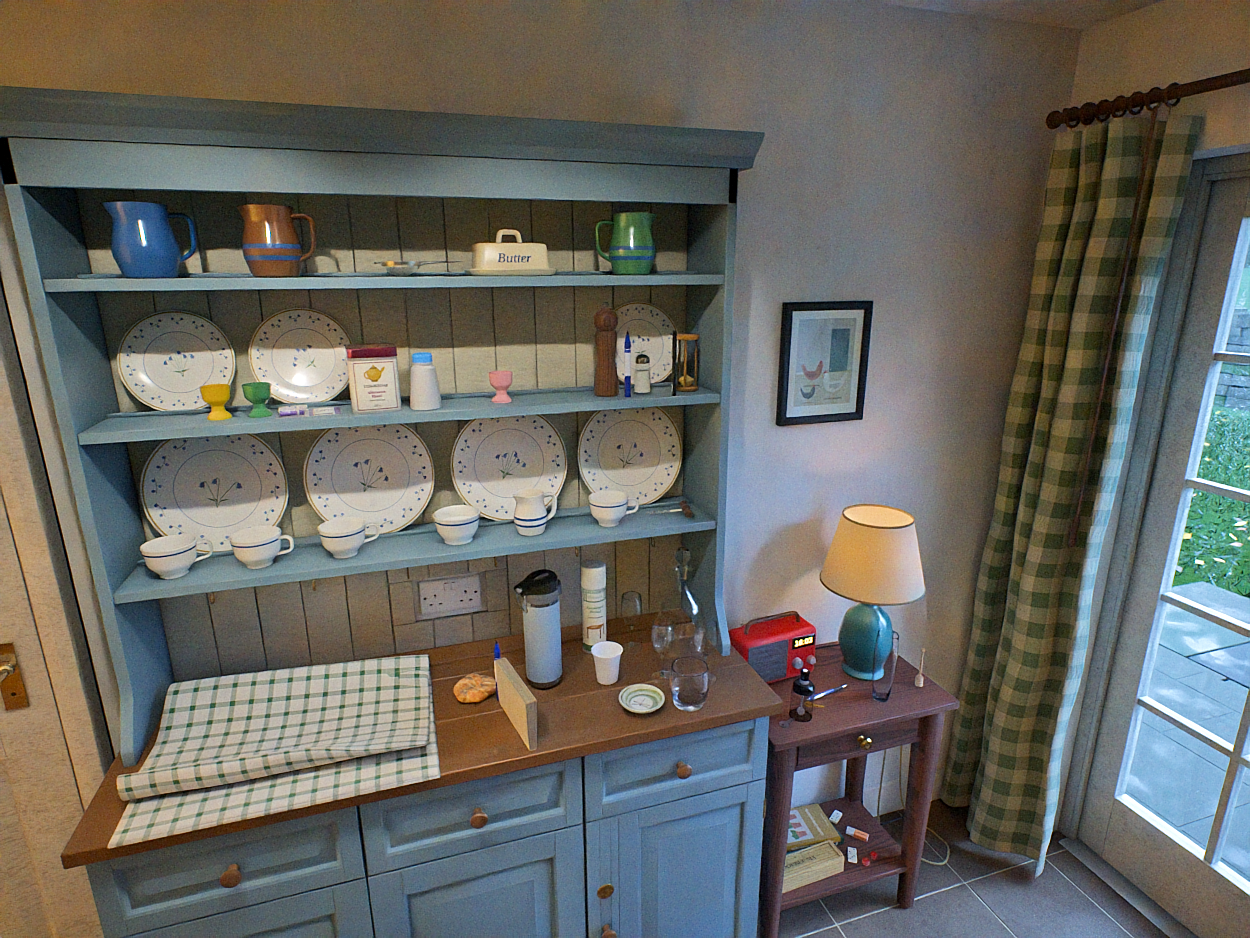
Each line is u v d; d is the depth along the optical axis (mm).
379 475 1538
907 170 1790
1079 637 1891
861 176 1755
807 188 1718
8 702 1414
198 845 1192
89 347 1265
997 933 1942
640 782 1457
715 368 1556
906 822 1961
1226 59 1537
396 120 1171
